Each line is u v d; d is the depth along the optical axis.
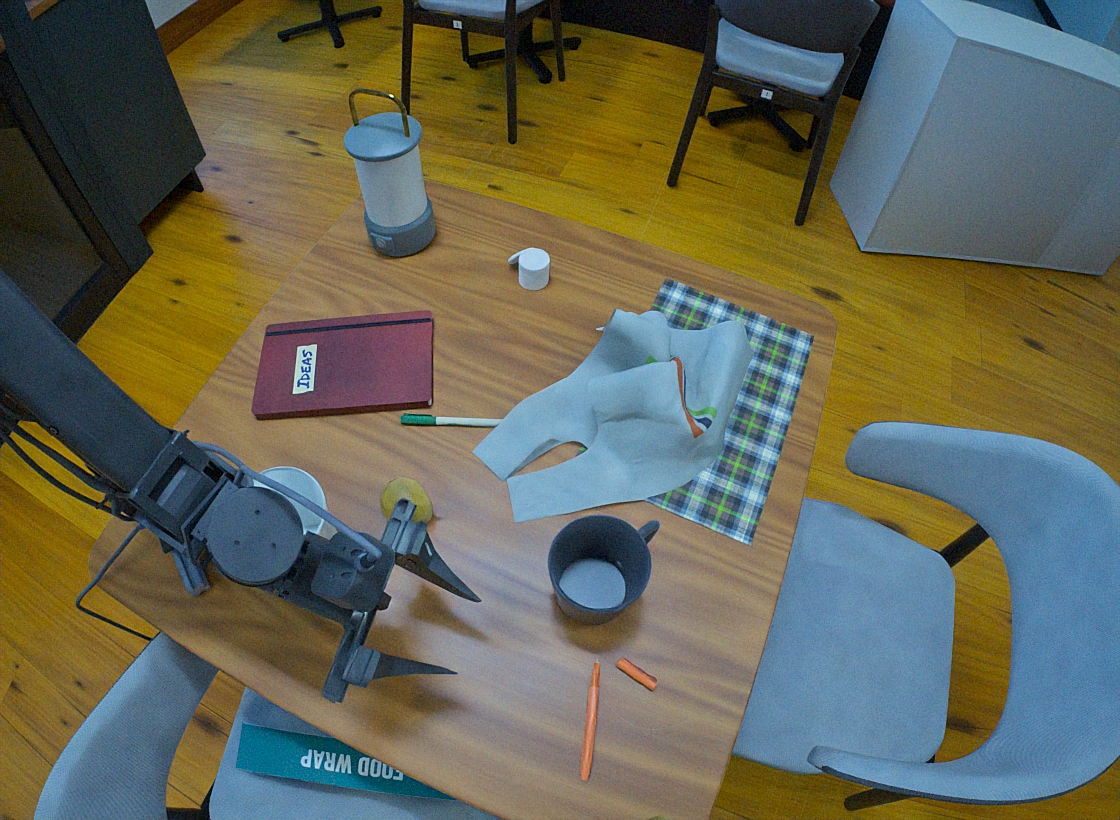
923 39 1.400
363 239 0.843
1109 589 0.599
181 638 0.567
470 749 0.531
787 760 0.775
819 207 2.013
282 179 2.028
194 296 1.757
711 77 1.716
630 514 0.651
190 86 2.392
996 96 1.384
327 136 2.153
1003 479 0.755
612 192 2.002
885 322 1.763
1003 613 1.319
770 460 0.684
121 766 0.556
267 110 2.257
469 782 0.516
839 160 1.984
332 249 0.833
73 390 0.348
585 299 0.794
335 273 0.811
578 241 0.847
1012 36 1.329
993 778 0.532
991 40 1.277
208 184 2.025
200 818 0.721
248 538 0.377
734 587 0.613
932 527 1.435
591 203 1.971
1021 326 1.788
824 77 1.643
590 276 0.814
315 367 0.716
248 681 0.551
